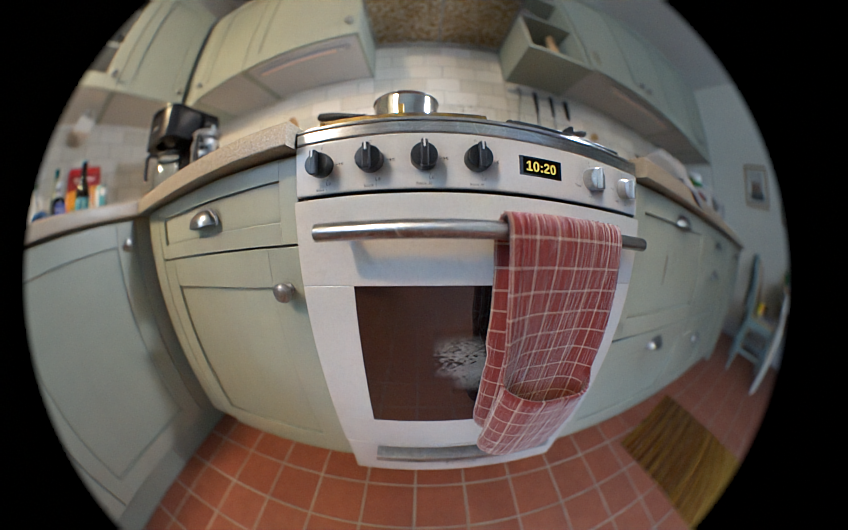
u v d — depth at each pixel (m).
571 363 0.248
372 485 0.451
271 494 0.344
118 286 0.214
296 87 0.640
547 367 0.255
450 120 0.231
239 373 0.415
